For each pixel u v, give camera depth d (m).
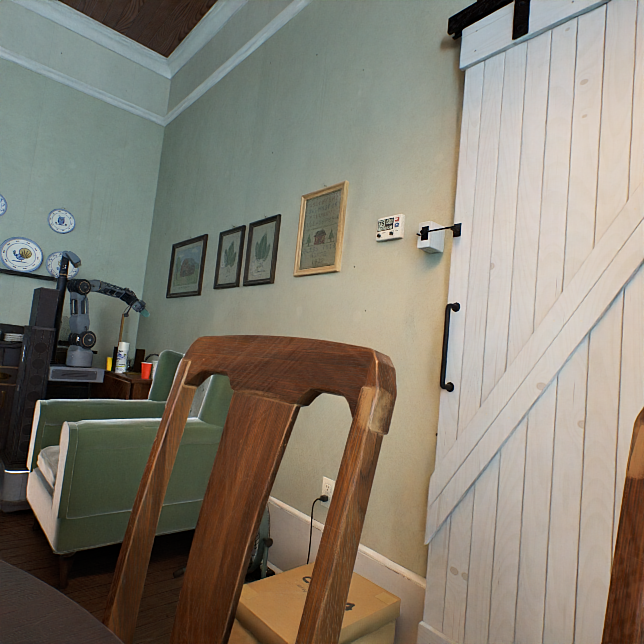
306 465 1.947
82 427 1.689
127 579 0.622
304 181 2.235
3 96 3.192
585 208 1.157
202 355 0.686
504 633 1.173
